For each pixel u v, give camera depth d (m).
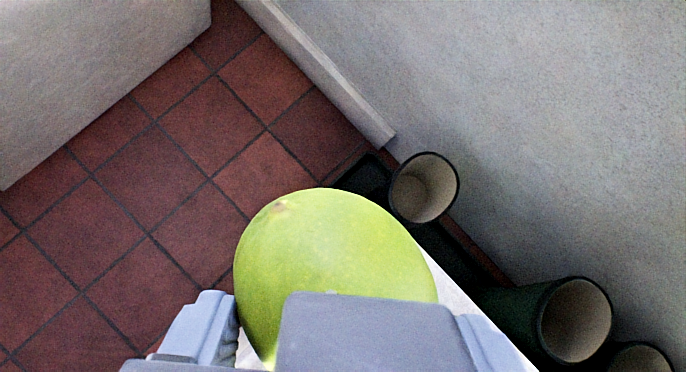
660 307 0.898
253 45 1.239
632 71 0.617
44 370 1.061
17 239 1.090
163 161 1.163
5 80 0.792
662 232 0.768
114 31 0.912
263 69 1.234
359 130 1.246
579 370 0.932
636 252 0.843
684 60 0.562
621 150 0.715
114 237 1.122
